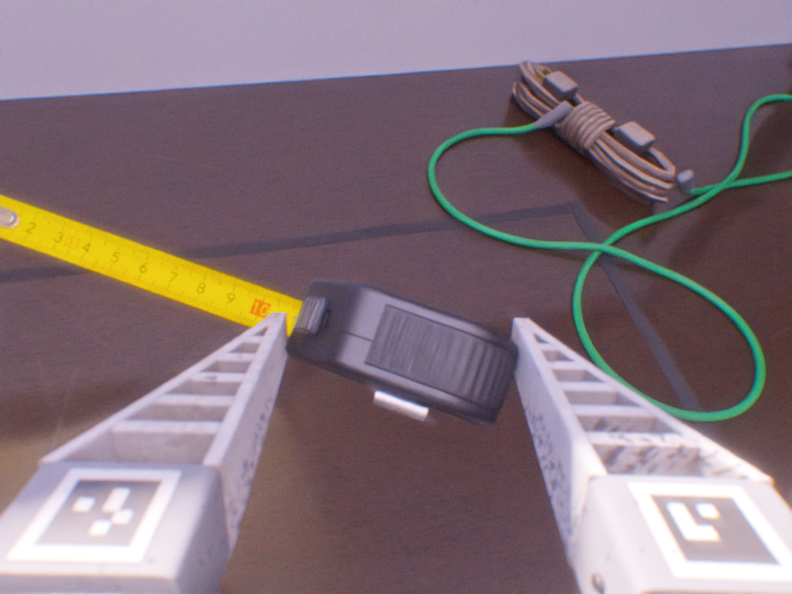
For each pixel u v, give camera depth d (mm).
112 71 645
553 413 122
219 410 119
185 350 480
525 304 535
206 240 550
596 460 104
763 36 821
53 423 436
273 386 146
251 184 598
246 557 393
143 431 109
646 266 566
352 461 437
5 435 429
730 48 824
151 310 500
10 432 430
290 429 448
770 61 811
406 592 388
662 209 623
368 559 398
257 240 555
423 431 455
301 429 448
